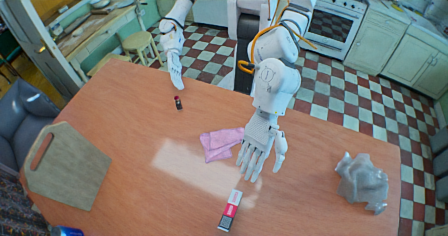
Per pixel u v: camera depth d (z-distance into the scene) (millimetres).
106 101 838
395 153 634
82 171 508
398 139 1474
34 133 1049
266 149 438
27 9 551
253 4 722
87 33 1274
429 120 1575
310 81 1922
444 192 996
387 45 1580
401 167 1309
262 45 412
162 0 2504
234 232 521
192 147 694
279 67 371
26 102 1032
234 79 1077
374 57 1766
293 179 612
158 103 818
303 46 2134
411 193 1158
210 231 524
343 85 1888
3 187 428
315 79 1939
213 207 569
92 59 1958
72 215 523
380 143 667
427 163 1288
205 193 596
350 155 648
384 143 665
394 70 1744
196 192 598
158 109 799
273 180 614
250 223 536
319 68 2043
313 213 540
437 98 1613
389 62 1706
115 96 854
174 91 856
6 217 310
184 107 801
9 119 1011
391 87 1876
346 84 1897
